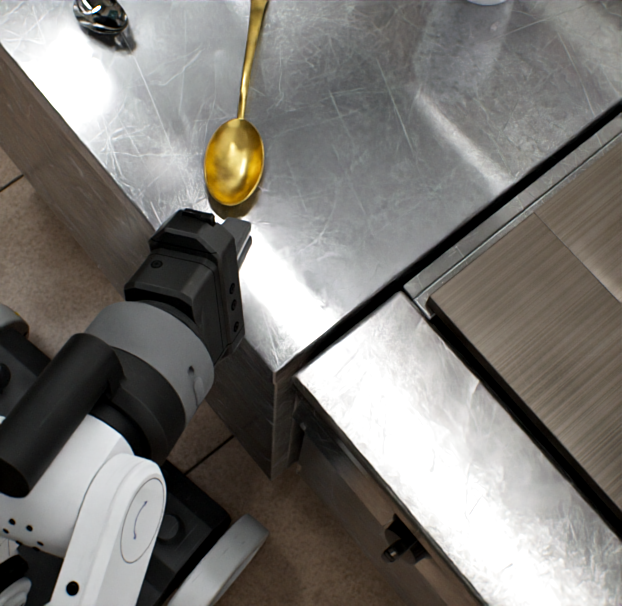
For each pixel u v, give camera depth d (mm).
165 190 851
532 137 882
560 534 787
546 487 798
